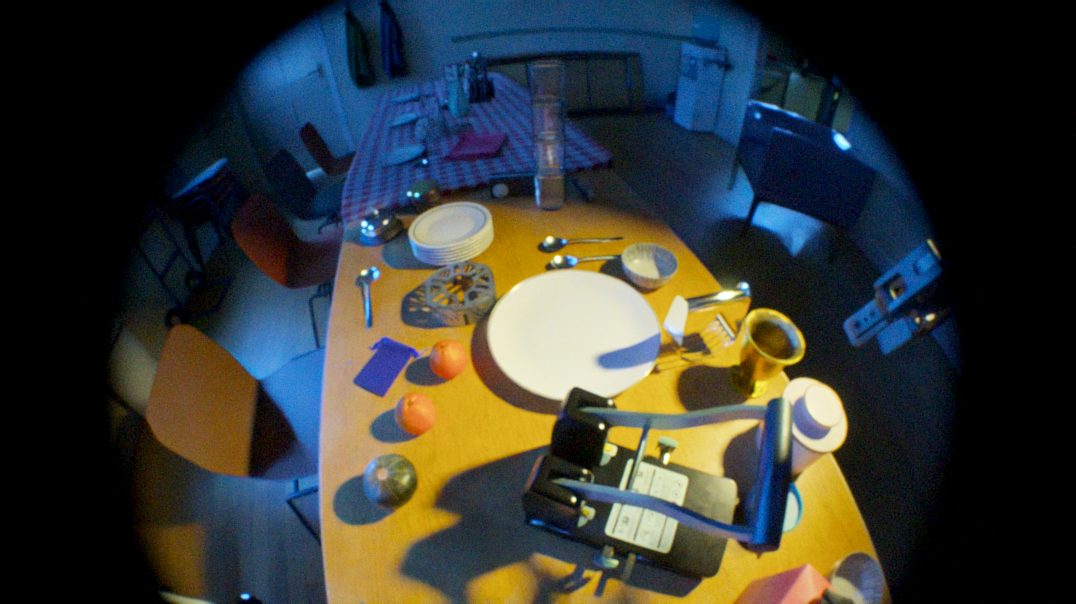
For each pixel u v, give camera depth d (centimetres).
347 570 41.0
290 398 91.4
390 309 66.6
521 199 86.2
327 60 209.7
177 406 60.7
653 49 270.1
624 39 258.9
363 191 96.0
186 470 124.4
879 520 98.7
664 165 249.3
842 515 40.3
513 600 39.1
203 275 196.8
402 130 130.7
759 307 161.3
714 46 232.0
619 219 79.5
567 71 277.3
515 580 40.5
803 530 40.2
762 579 34.7
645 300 60.6
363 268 74.7
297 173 148.5
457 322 61.8
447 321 62.0
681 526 39.7
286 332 168.0
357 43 199.8
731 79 246.1
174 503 114.6
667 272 66.7
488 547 42.9
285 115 241.0
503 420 52.6
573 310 62.6
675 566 37.2
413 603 38.9
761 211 213.4
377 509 45.8
